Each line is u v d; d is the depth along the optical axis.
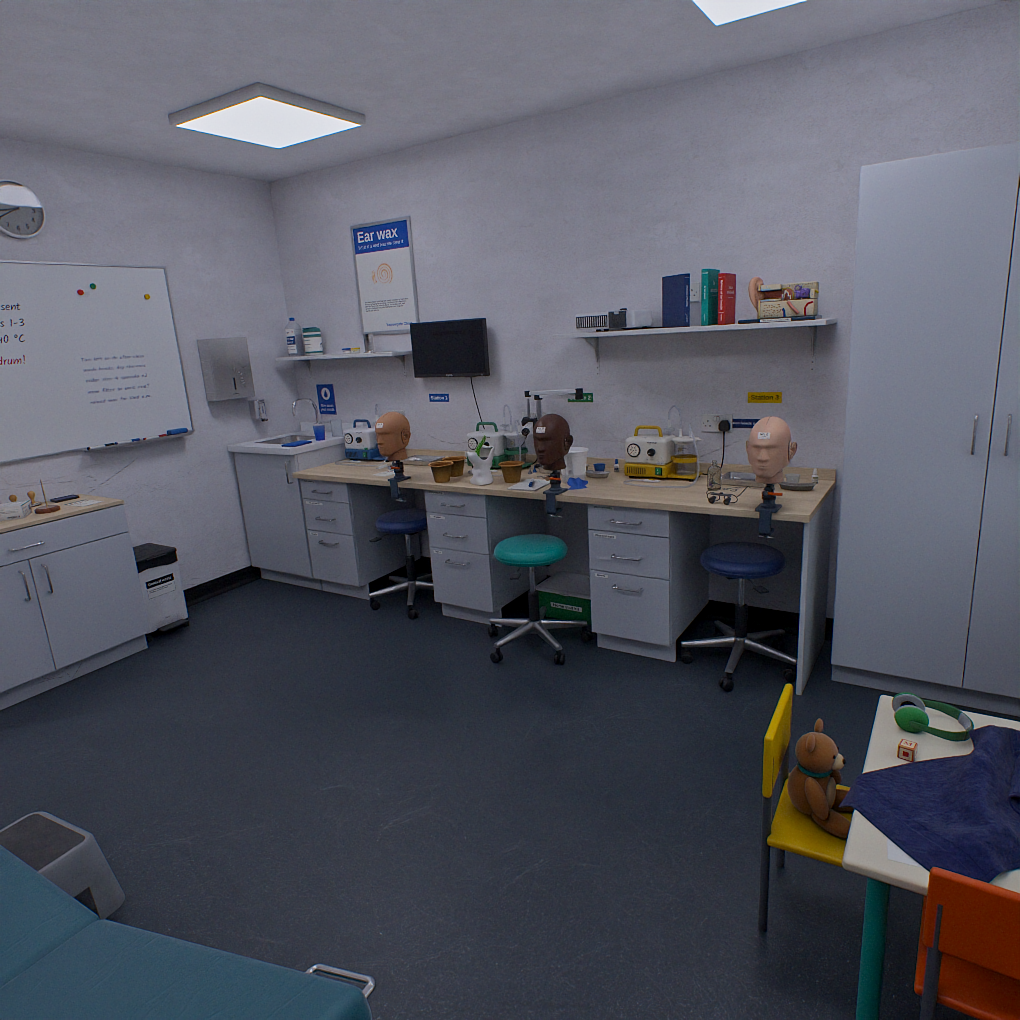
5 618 3.036
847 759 2.399
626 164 3.247
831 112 2.775
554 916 1.837
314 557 4.205
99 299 3.635
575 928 1.797
